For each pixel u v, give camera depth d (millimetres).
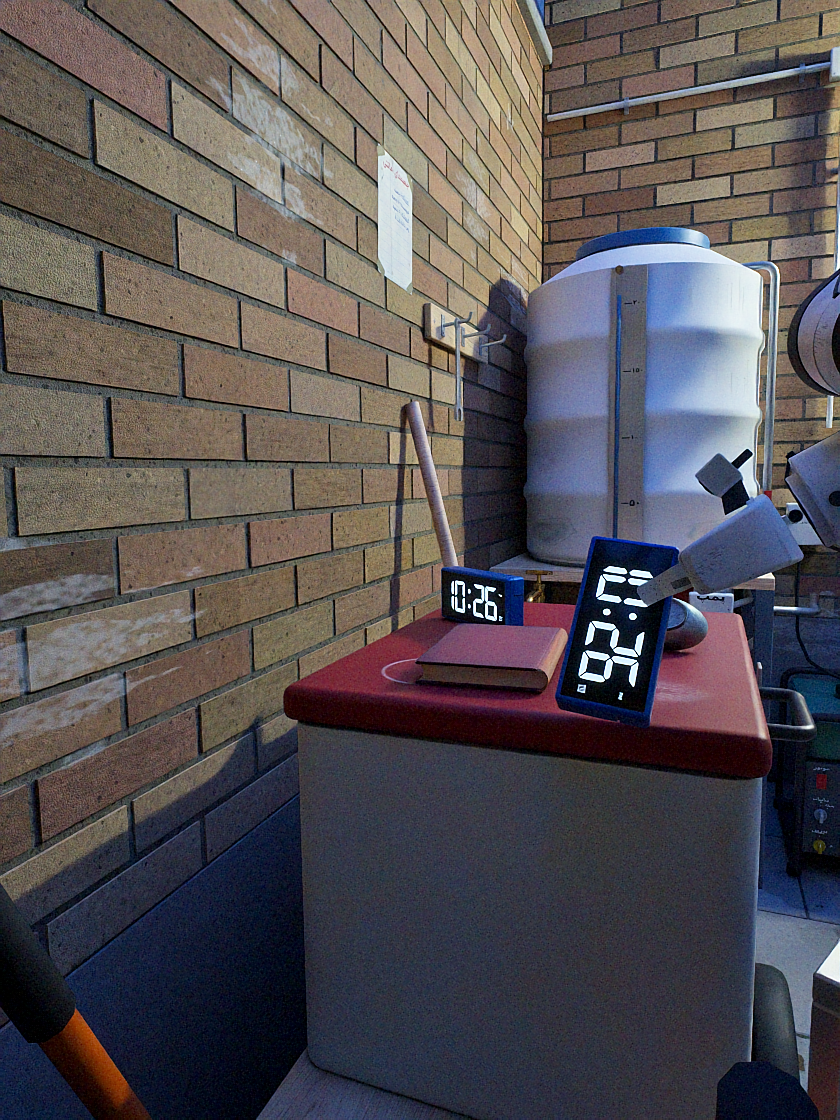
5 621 630
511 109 2116
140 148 758
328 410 1150
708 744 605
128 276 747
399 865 729
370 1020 761
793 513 635
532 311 2059
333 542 1176
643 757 626
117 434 739
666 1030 648
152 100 772
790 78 2221
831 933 1646
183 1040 861
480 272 1876
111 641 739
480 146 1844
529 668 717
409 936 734
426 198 1510
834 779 1809
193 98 833
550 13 2451
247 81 928
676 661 830
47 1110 681
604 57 2405
